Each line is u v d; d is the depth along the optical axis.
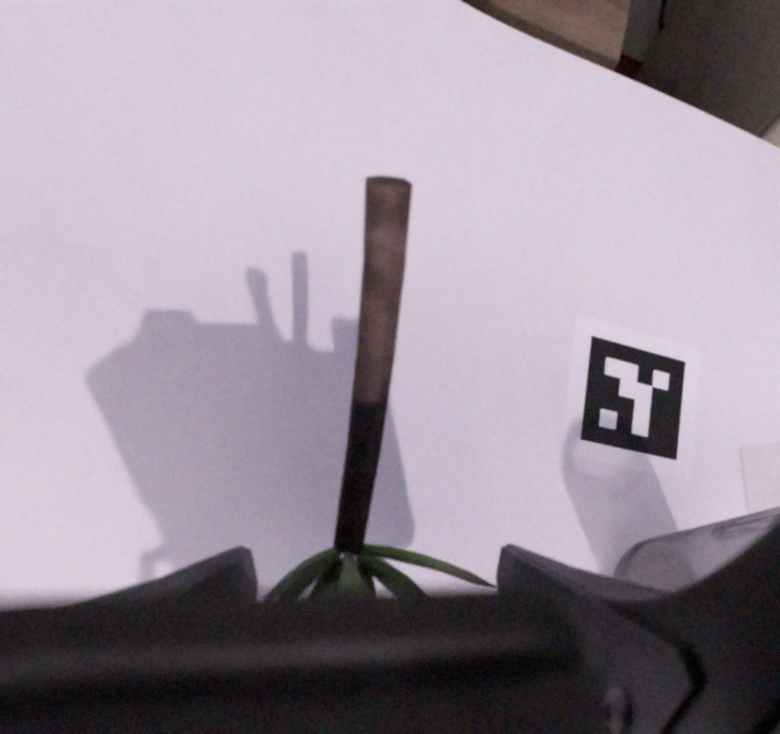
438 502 0.291
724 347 0.356
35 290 0.238
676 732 0.070
